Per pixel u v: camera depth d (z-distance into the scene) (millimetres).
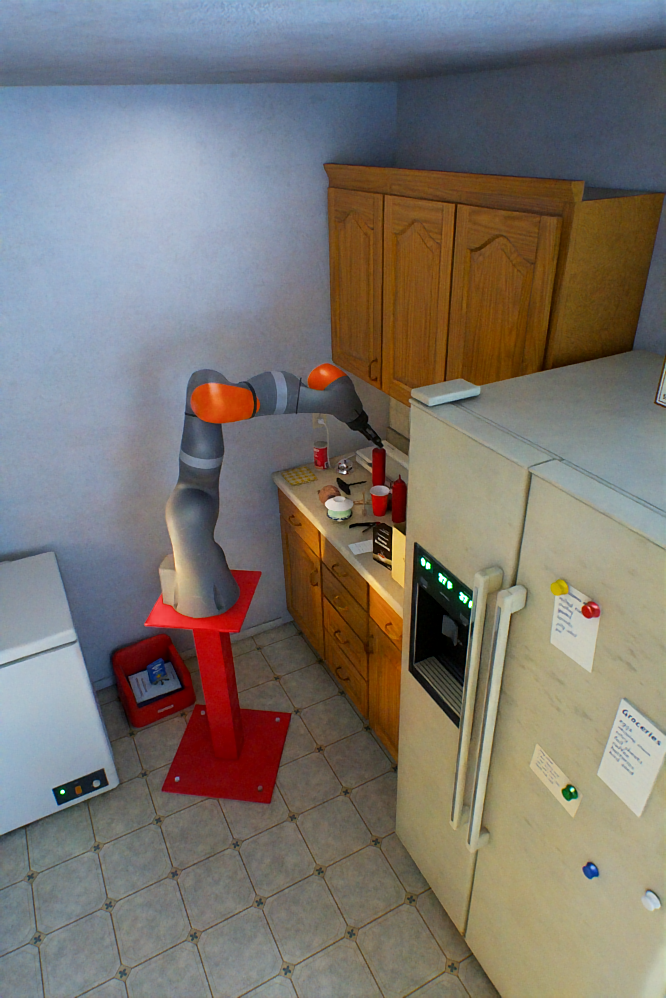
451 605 1536
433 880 2084
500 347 1841
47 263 2198
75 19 841
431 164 2404
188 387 1924
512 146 2036
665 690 1025
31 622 2200
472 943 1936
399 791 2154
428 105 2337
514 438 1285
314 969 2027
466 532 1413
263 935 2116
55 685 2229
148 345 2473
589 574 1110
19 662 2127
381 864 2306
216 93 2204
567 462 1203
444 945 2075
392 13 890
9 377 2301
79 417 2474
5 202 2069
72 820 2490
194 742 2772
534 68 1888
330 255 2597
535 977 1642
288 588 3225
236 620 2207
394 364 2385
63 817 2502
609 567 1065
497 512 1296
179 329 2499
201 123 2223
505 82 1996
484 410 1424
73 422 2472
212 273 2463
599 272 1643
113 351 2424
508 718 1450
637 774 1119
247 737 2786
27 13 787
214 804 2529
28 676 2165
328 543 2586
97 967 2051
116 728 2865
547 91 1868
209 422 1992
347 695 2987
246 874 2290
